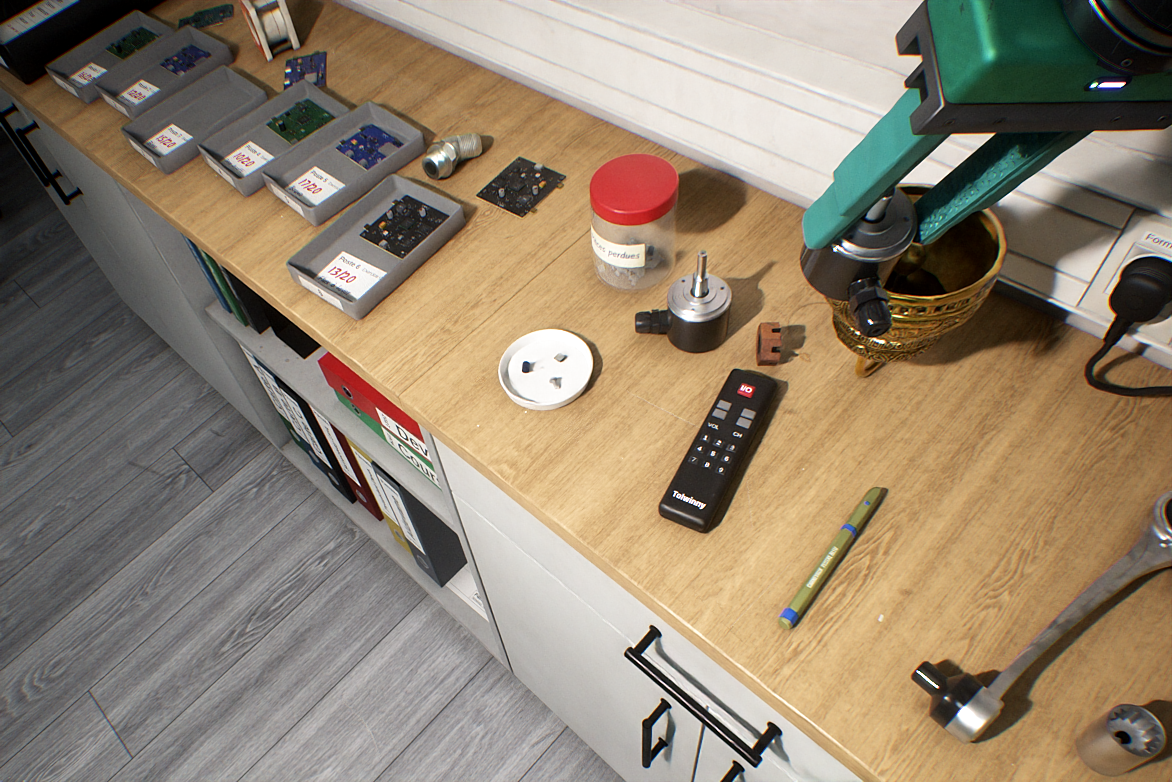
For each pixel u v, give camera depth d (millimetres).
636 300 785
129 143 1077
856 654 570
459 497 917
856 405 680
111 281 2003
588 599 803
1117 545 581
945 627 570
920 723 539
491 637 1405
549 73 897
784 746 667
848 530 609
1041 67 303
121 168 1058
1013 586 577
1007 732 527
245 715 1498
